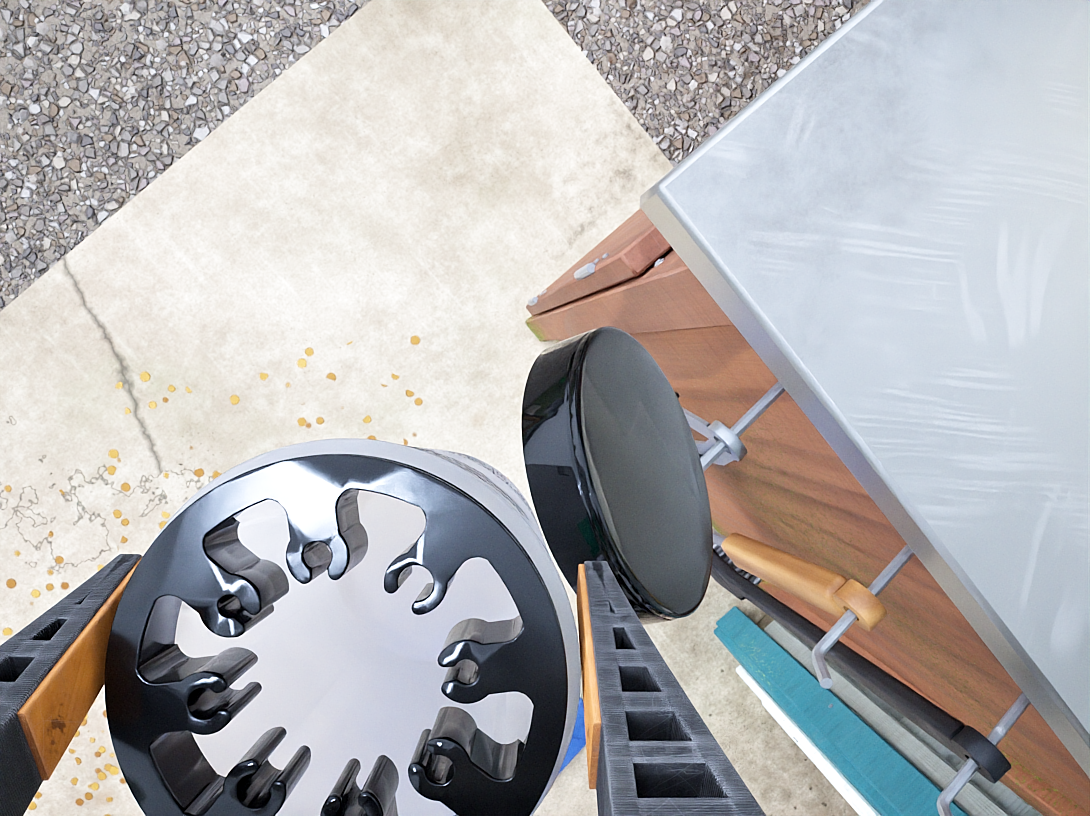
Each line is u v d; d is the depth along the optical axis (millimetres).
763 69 1217
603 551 170
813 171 313
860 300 319
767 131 310
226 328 1153
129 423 1147
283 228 1152
